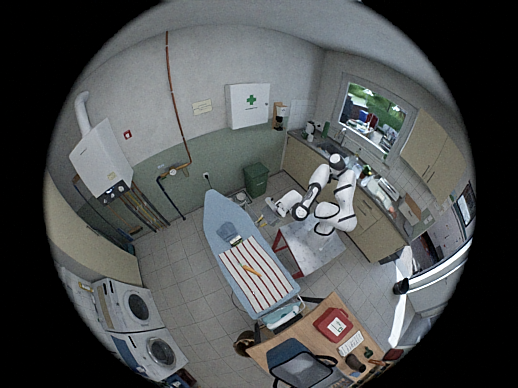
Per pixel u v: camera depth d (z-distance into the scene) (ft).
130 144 2.833
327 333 1.462
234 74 3.291
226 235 3.077
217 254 2.827
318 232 2.528
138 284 3.374
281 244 5.889
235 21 1.458
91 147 1.268
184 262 5.051
